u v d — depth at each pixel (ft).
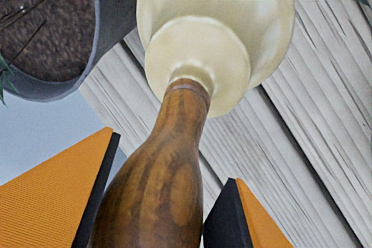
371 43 0.863
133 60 1.224
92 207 0.172
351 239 1.162
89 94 1.380
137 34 1.152
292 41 0.944
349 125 0.981
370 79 0.902
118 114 1.360
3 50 0.873
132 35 1.163
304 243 1.247
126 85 1.274
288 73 0.989
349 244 1.165
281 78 1.005
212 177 1.305
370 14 2.430
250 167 1.198
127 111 1.331
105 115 1.394
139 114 1.311
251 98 1.076
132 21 0.852
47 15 0.746
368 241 1.127
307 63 0.954
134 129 1.359
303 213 1.189
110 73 1.281
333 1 0.858
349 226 1.187
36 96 0.813
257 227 0.211
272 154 1.136
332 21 0.879
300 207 1.183
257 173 1.197
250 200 0.239
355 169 1.033
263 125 1.101
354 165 1.029
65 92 0.751
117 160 1.837
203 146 1.247
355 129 0.979
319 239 1.210
